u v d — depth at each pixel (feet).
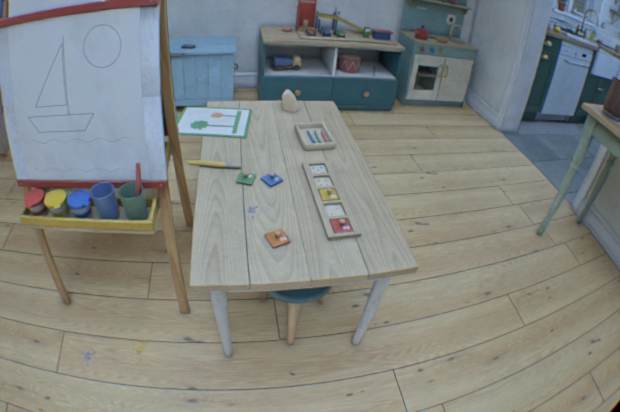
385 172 6.805
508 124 8.737
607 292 4.078
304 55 9.382
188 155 6.750
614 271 4.460
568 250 5.042
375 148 7.516
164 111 3.732
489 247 5.181
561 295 4.202
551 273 4.617
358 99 8.821
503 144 8.215
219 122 4.537
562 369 3.087
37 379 2.577
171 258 3.576
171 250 3.540
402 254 2.903
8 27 2.376
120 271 4.272
